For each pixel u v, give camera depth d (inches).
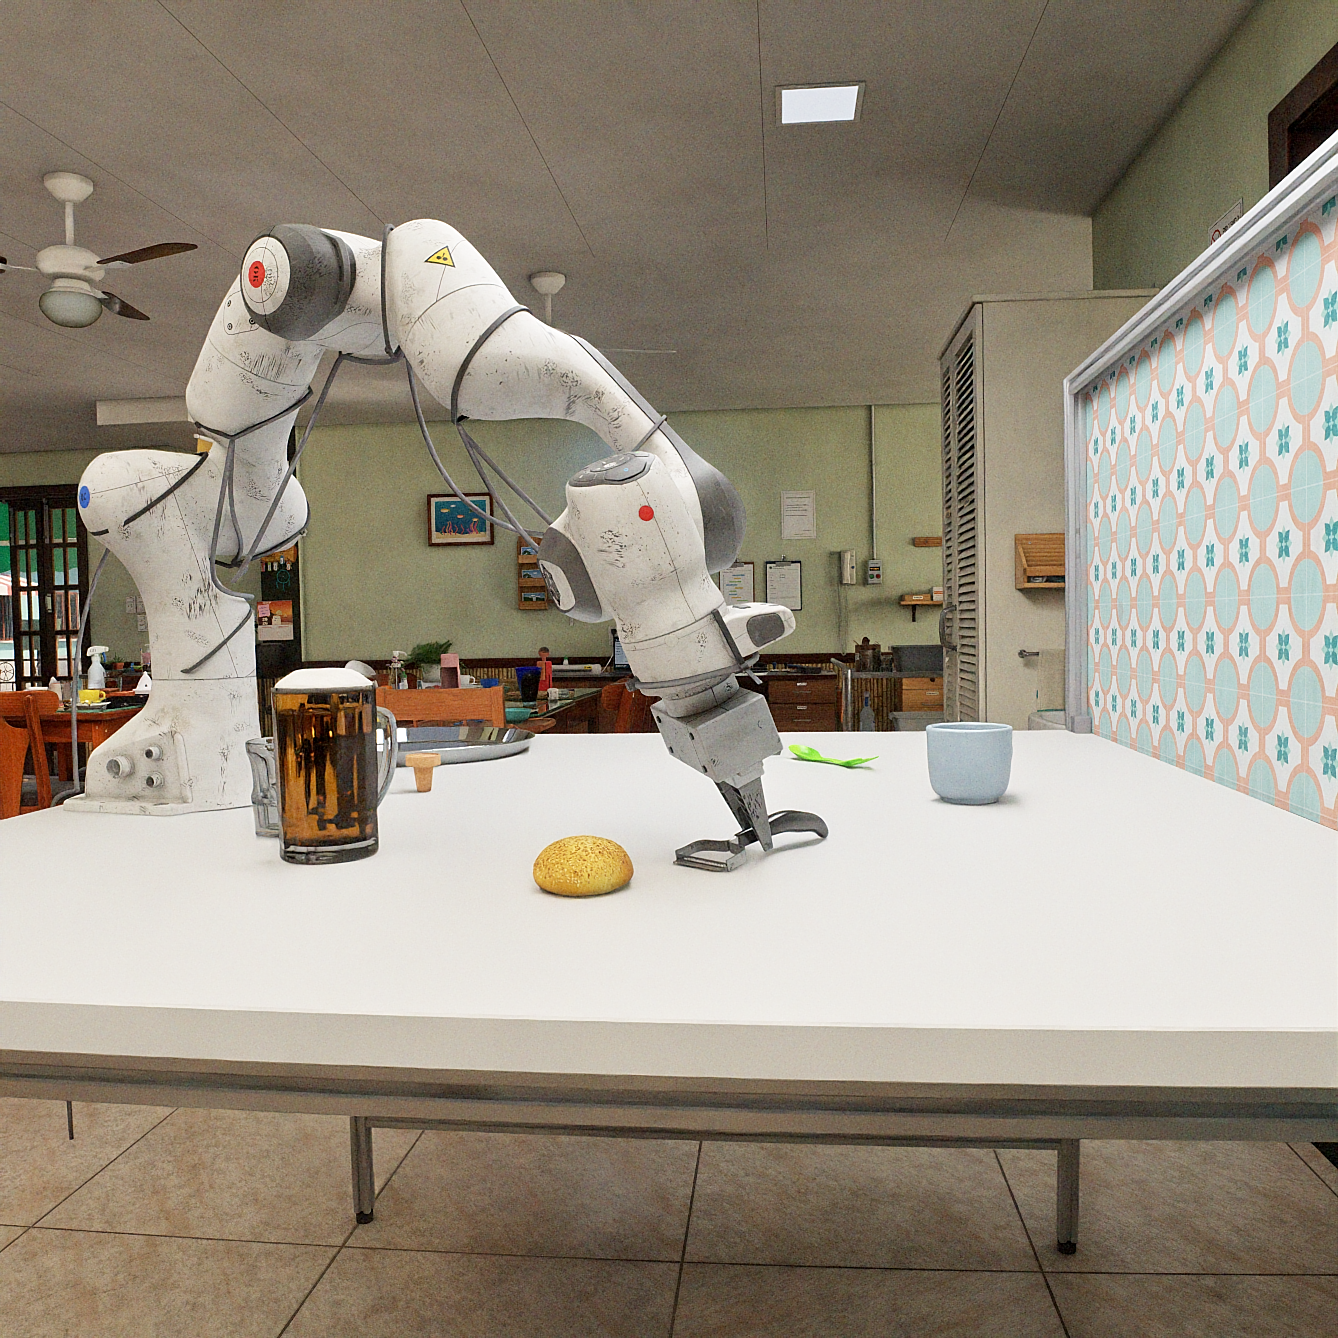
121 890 32.62
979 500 121.41
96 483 44.35
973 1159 87.19
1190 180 111.08
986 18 96.93
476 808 46.53
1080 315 119.36
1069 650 72.08
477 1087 22.59
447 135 119.22
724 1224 78.53
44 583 325.32
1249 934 26.05
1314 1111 20.73
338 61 102.49
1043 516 120.77
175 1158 89.19
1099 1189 81.89
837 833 39.70
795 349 218.95
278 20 94.95
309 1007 22.35
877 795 48.02
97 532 45.05
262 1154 89.91
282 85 106.75
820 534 280.59
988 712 122.34
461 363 37.30
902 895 30.64
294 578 291.82
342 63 102.89
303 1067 22.71
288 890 32.42
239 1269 73.36
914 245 157.97
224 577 315.55
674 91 110.27
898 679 276.69
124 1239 76.98
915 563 278.67
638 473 32.50
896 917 28.39
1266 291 43.11
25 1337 65.75
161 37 96.91
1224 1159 85.70
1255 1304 67.11
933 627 278.99
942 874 33.03
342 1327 67.09
